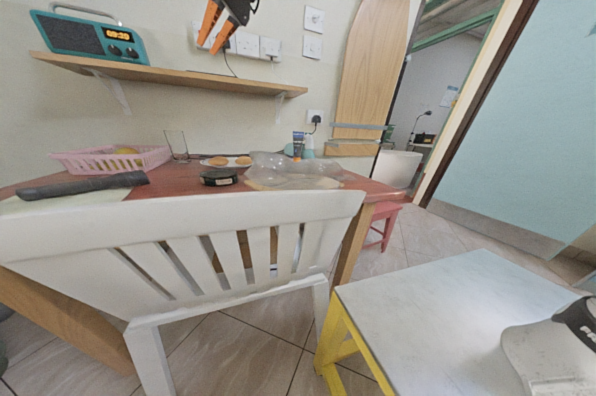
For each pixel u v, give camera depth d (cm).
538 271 105.3
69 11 53.6
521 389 21.5
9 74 56.0
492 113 125.7
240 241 63.4
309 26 73.4
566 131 99.9
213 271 31.0
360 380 55.4
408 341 26.0
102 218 17.7
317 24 73.9
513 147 119.2
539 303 33.1
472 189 143.1
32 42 54.3
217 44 40.4
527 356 22.9
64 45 48.9
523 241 121.8
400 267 103.2
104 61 49.5
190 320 70.1
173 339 63.6
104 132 70.6
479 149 135.3
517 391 21.4
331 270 98.6
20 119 61.6
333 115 98.0
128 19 58.0
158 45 63.1
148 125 74.0
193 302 37.2
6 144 63.7
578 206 100.2
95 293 27.4
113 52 51.8
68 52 50.0
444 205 164.1
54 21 46.4
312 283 49.2
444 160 162.5
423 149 385.0
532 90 108.3
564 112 99.5
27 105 60.5
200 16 62.8
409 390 21.0
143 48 55.7
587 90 92.3
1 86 56.7
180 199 19.1
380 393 52.8
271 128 90.8
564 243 106.5
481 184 137.5
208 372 55.6
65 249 18.6
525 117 112.5
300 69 81.3
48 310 33.6
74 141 69.1
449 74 307.7
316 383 54.3
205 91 74.2
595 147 92.8
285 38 73.7
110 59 53.5
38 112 62.1
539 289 36.2
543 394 20.6
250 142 91.0
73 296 26.4
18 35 52.9
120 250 97.5
